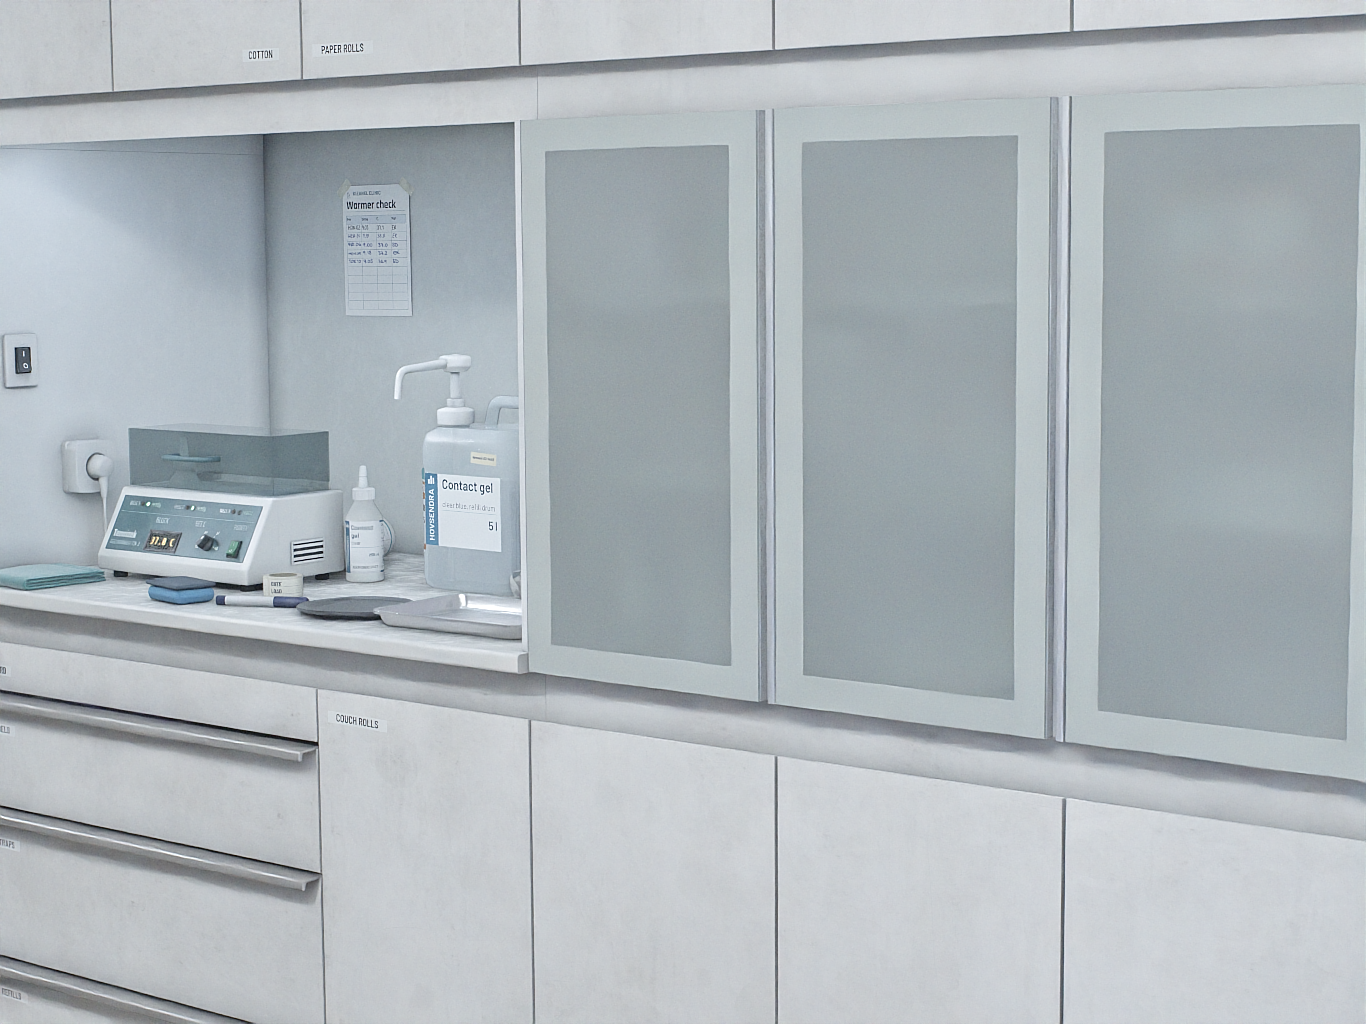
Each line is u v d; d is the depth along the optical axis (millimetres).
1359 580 2403
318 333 4110
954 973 2731
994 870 2687
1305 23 2417
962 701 2689
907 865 2755
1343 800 2470
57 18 3487
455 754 3156
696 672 2906
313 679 3346
